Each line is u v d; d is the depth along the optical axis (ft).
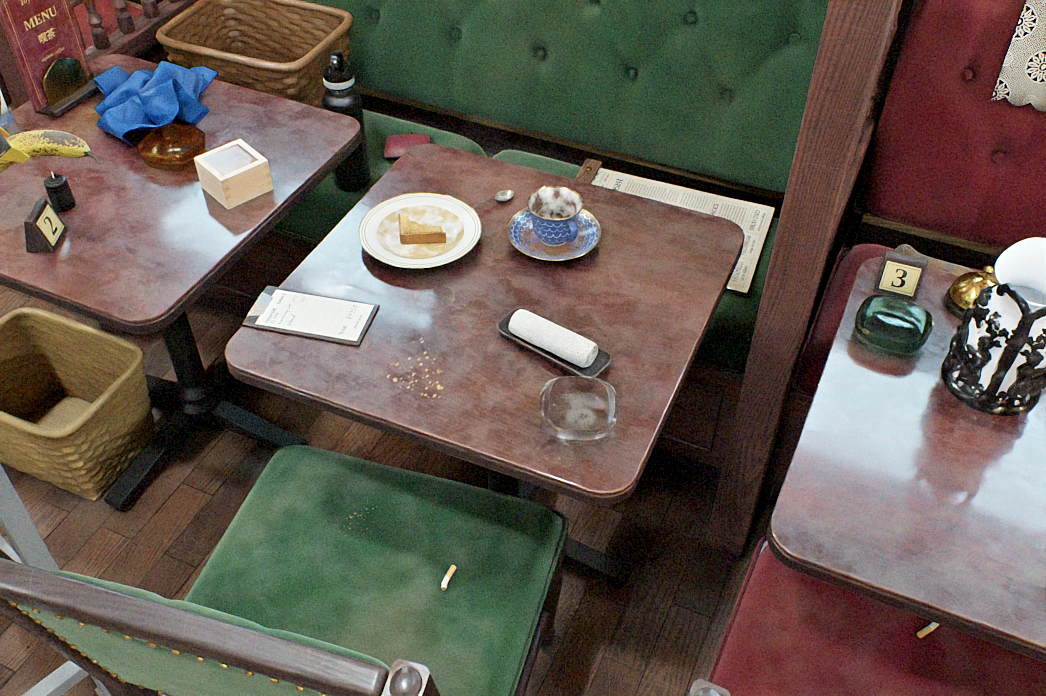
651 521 6.495
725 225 5.278
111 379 6.866
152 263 5.021
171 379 7.359
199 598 4.558
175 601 3.255
